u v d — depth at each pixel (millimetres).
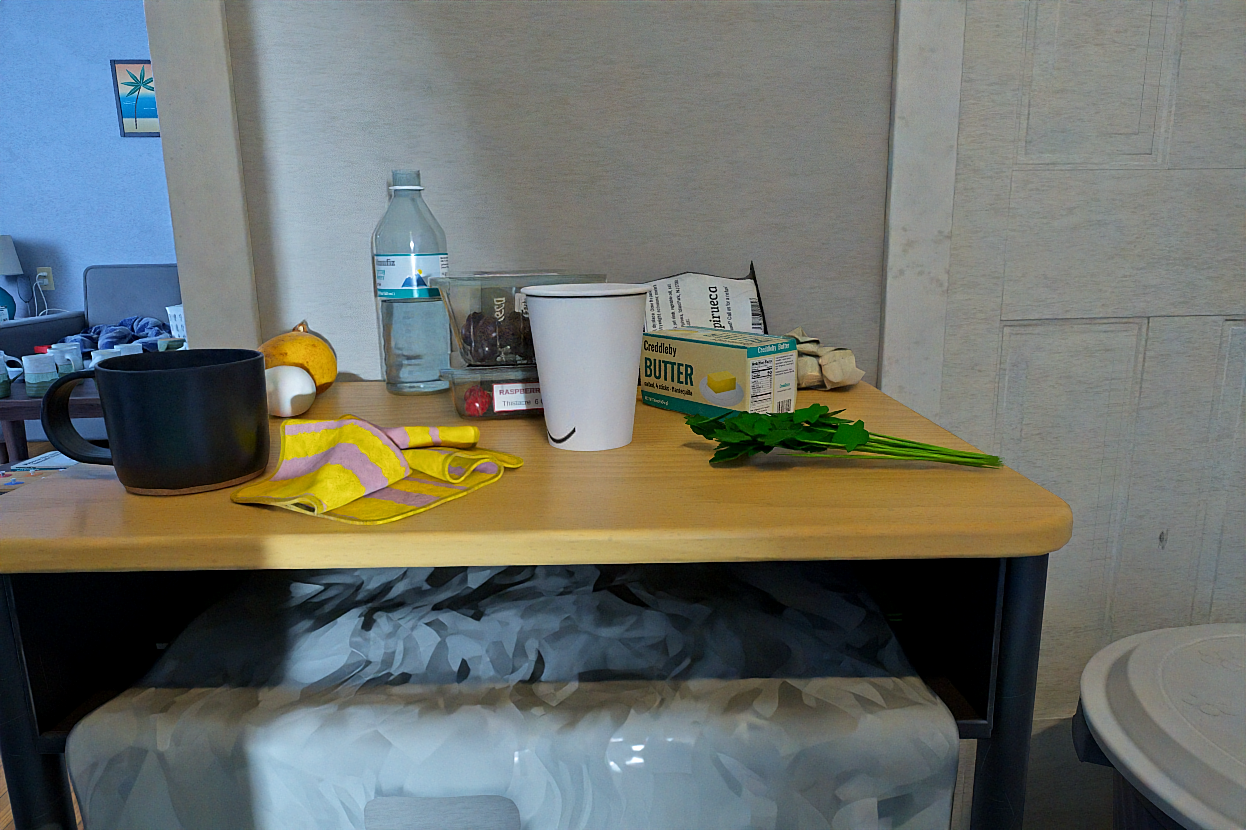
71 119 3993
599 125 829
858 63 838
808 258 875
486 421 647
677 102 831
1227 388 1059
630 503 440
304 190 818
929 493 449
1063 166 979
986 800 472
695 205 854
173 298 3963
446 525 410
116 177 4065
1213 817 605
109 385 450
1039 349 1024
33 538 402
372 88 804
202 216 800
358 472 446
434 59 803
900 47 823
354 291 843
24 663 445
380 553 400
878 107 849
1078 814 1172
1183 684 746
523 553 400
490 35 803
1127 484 1073
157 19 761
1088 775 1159
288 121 804
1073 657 1118
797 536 399
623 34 813
